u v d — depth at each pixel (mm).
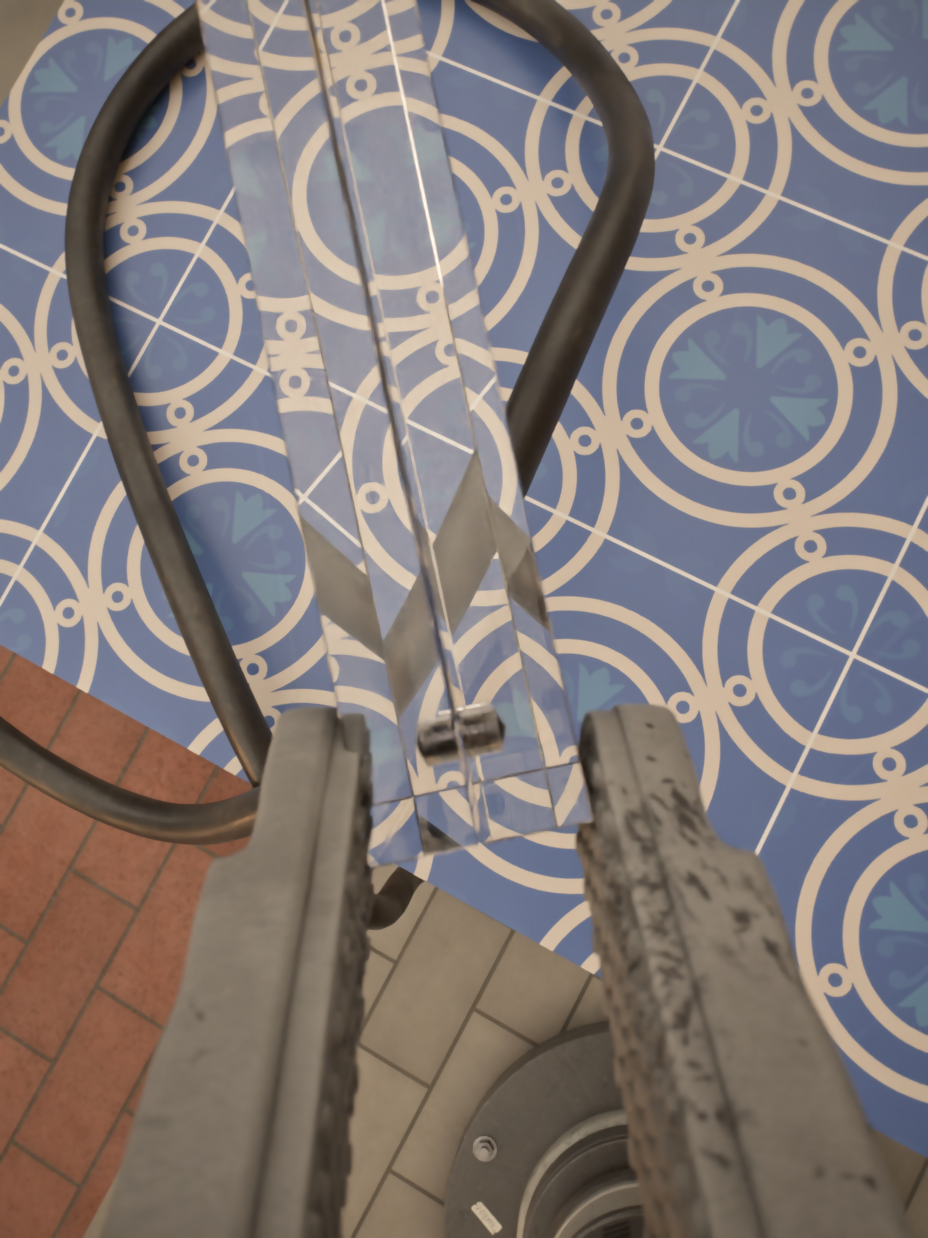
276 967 84
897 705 415
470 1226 1071
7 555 463
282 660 443
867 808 410
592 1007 1134
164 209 480
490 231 462
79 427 469
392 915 496
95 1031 1186
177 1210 66
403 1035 1150
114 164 476
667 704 424
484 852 423
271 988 82
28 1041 1192
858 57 456
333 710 120
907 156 447
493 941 1155
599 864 113
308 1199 68
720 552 431
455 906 1165
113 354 457
